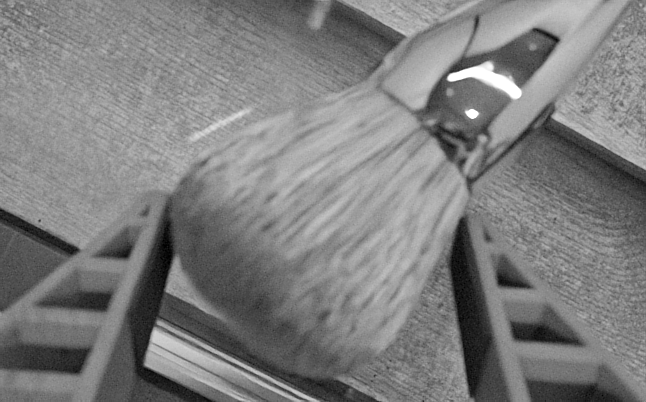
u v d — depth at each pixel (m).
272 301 0.112
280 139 0.118
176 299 0.377
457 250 0.134
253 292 0.112
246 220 0.111
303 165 0.113
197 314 0.378
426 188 0.118
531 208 0.378
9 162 0.368
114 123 0.368
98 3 0.362
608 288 0.383
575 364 0.106
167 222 0.129
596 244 0.381
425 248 0.120
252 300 0.116
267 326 0.115
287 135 0.119
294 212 0.110
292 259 0.109
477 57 0.118
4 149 0.367
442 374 0.385
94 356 0.099
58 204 0.371
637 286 0.384
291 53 0.367
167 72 0.366
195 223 0.116
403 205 0.115
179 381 0.361
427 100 0.118
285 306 0.113
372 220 0.113
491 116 0.118
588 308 0.384
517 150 0.125
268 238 0.110
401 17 0.367
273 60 0.367
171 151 0.370
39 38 0.363
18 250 0.346
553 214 0.379
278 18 0.365
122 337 0.106
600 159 0.377
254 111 0.369
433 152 0.118
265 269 0.110
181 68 0.366
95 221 0.372
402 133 0.118
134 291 0.112
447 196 0.121
